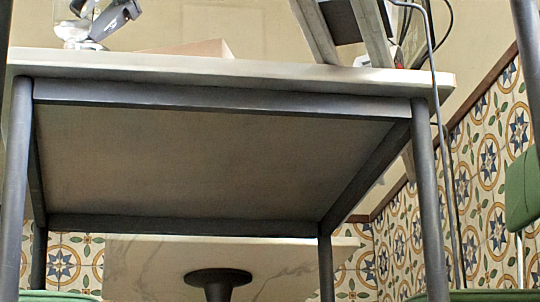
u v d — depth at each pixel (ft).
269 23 12.229
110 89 4.125
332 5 3.963
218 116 4.567
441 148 3.751
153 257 6.878
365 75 4.279
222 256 6.915
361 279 10.978
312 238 6.198
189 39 11.900
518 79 7.249
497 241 7.544
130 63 4.053
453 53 8.725
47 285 10.234
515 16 3.287
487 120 7.857
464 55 8.438
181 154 5.013
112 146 4.871
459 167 8.477
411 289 9.700
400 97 4.425
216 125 4.669
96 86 4.117
